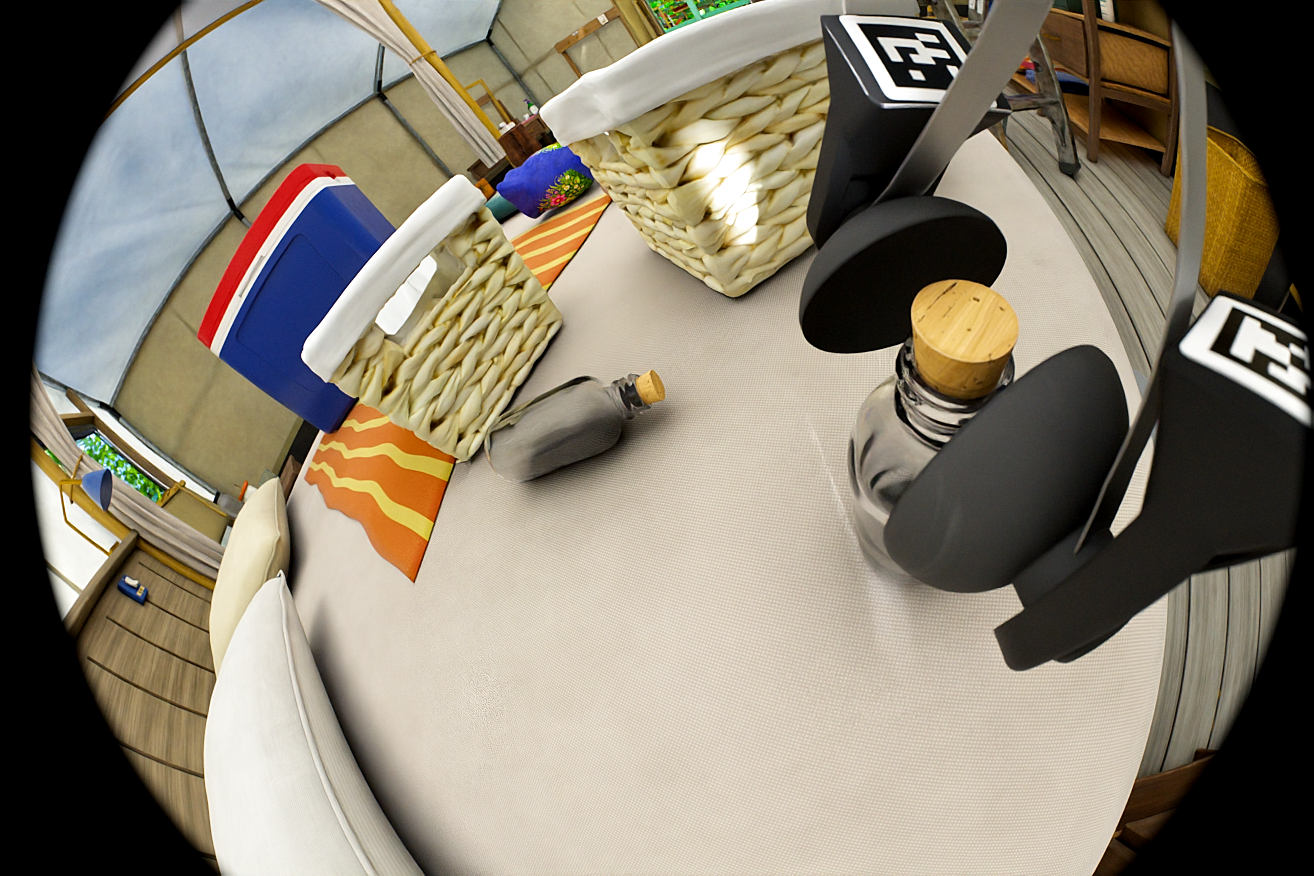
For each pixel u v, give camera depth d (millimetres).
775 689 104
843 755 81
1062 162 667
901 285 65
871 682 91
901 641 94
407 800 121
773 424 161
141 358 613
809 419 154
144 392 651
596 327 271
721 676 115
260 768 60
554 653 147
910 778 66
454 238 203
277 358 455
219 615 254
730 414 174
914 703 81
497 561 193
